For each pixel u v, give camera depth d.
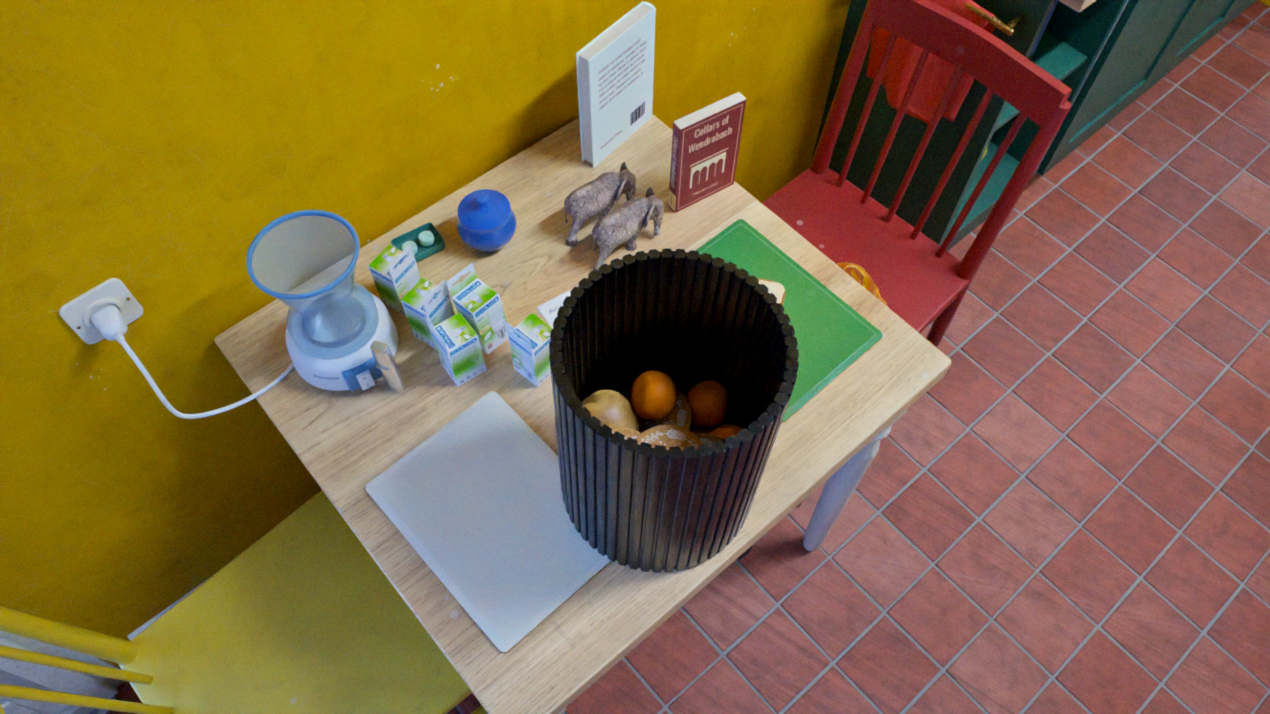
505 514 1.152
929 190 2.038
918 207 2.098
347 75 1.166
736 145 1.366
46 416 1.204
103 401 1.256
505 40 1.312
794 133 2.139
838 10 1.890
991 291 2.272
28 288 1.058
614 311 1.022
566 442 0.953
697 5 1.559
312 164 1.226
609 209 1.381
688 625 1.845
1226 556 1.918
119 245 1.104
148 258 1.147
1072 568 1.905
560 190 1.438
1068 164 2.495
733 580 1.893
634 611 1.095
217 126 1.086
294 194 1.240
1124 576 1.896
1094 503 1.981
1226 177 2.476
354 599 1.410
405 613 1.399
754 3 1.669
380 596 1.413
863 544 1.933
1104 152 2.520
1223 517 1.964
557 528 1.142
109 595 1.560
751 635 1.834
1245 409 2.102
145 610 1.664
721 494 0.941
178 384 1.333
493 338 1.263
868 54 1.944
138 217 1.096
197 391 1.371
